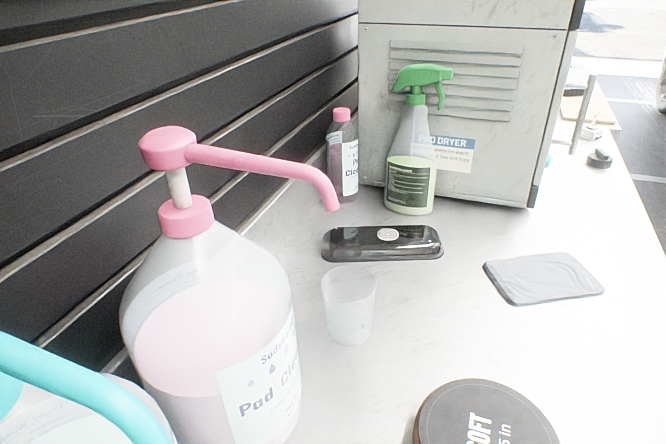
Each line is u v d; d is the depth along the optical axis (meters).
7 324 0.331
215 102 0.532
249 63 0.589
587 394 0.494
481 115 0.758
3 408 0.211
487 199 0.838
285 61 0.684
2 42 0.306
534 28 0.662
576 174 0.962
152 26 0.417
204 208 0.346
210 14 0.494
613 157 1.032
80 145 0.365
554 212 0.829
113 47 0.379
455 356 0.547
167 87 0.470
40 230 0.344
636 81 4.753
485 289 0.651
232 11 0.532
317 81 0.817
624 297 0.627
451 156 0.819
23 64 0.309
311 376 0.528
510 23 0.670
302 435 0.464
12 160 0.320
